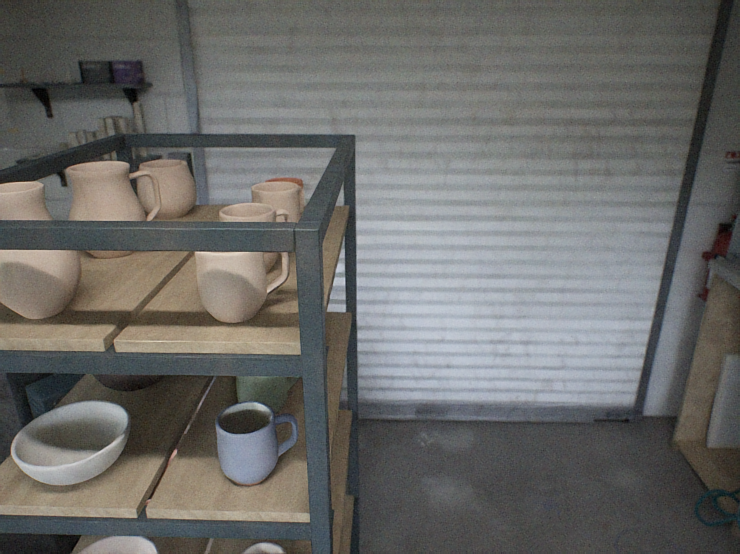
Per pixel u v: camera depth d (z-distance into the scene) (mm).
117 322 671
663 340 2436
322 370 599
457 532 1959
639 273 2268
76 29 2027
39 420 797
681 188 2121
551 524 1992
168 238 547
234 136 1135
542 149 2094
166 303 721
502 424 2524
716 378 2227
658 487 2160
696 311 2380
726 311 2116
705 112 2015
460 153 2107
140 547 935
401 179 2155
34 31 2034
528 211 2188
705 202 2201
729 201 2197
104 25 2020
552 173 2132
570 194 2161
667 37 1944
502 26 1936
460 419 2529
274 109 2075
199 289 656
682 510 2052
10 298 642
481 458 2314
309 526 718
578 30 1939
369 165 2134
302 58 2001
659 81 1990
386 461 2297
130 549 938
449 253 2266
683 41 1942
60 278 658
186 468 794
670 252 2219
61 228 547
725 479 2119
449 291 2332
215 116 2080
